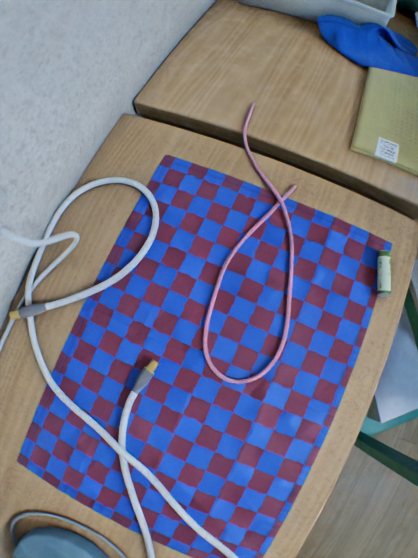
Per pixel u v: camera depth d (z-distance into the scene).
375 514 1.044
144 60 0.400
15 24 0.195
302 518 0.294
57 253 0.373
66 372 0.340
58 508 0.304
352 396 0.322
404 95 0.403
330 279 0.351
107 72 0.345
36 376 0.341
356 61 0.421
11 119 0.252
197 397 0.329
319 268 0.353
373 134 0.385
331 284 0.350
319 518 1.059
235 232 0.368
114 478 0.312
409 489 1.057
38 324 0.355
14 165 0.283
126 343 0.345
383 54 0.421
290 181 0.381
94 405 0.330
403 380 0.870
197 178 0.386
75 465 0.316
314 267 0.354
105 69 0.339
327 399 0.322
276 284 0.353
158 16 0.369
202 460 0.314
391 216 0.366
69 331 0.351
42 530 0.287
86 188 0.385
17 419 0.330
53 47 0.250
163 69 0.435
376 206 0.370
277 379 0.329
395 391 0.864
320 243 0.360
